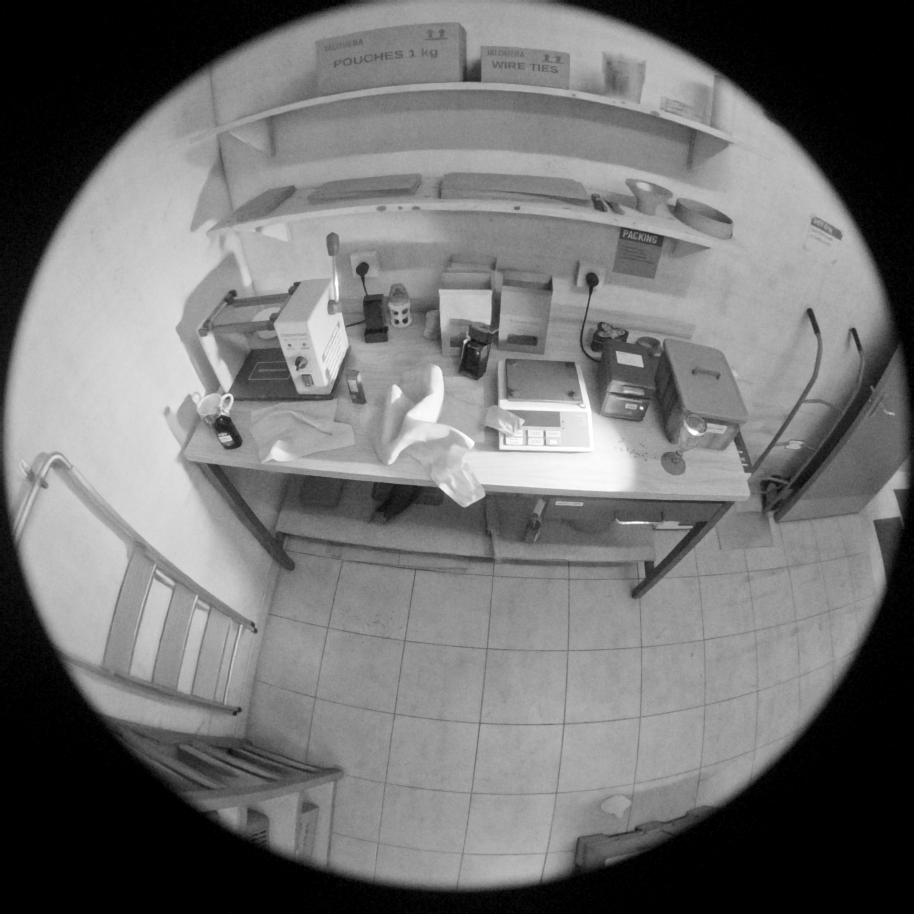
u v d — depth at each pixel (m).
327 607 1.645
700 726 1.195
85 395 0.643
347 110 0.851
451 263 1.229
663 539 1.811
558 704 1.365
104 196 0.524
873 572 1.443
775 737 1.031
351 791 1.110
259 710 1.309
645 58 0.604
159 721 0.748
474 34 0.639
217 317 1.044
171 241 0.851
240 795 0.496
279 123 0.864
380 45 0.546
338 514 1.694
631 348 1.080
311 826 0.859
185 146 0.739
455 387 1.173
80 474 0.590
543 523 1.658
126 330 0.760
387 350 1.285
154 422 0.927
